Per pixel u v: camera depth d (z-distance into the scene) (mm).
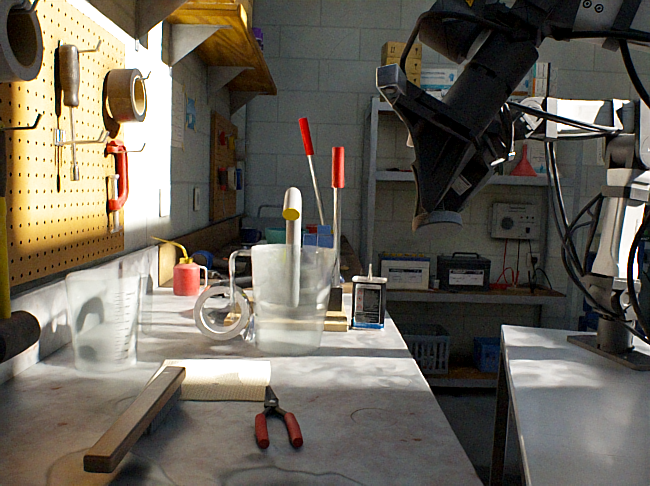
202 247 2220
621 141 995
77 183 1029
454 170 549
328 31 3476
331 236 1793
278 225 3244
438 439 675
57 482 545
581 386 853
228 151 2756
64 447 619
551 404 776
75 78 925
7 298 736
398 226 3598
